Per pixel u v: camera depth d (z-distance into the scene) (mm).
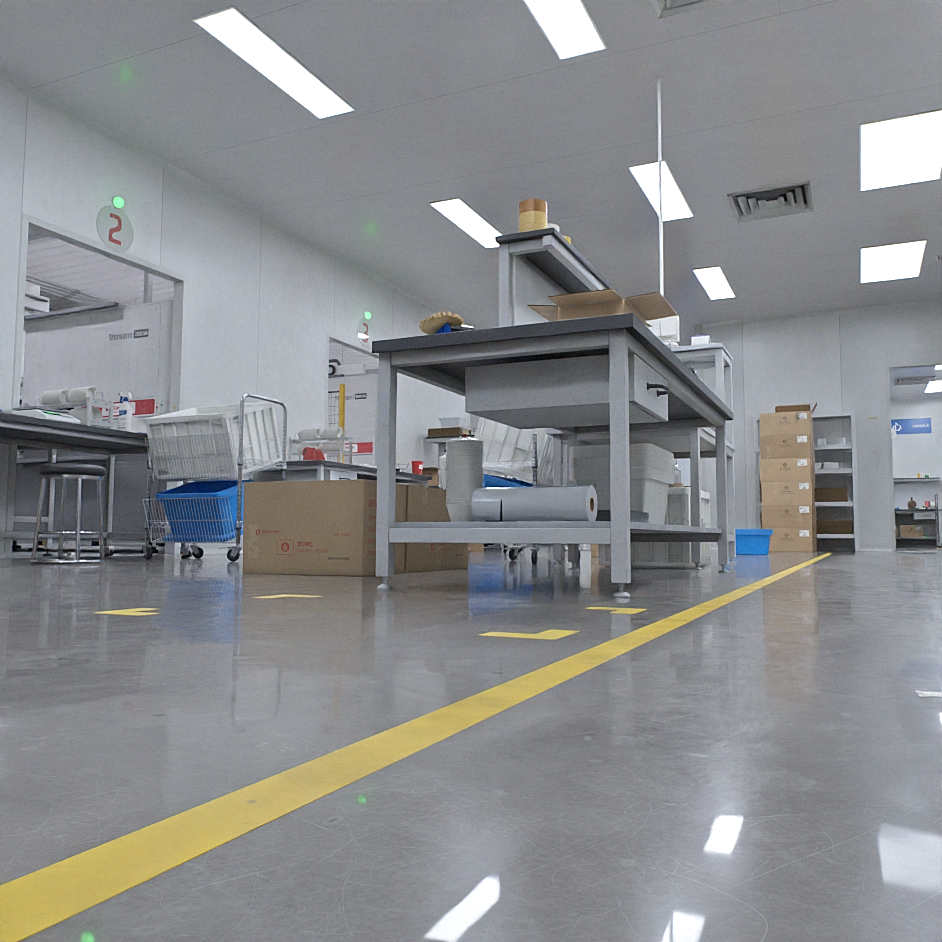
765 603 1899
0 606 1722
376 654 1043
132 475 7097
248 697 761
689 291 10050
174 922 317
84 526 7287
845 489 10280
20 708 707
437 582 2721
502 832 415
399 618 1508
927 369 14585
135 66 5291
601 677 879
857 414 10675
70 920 318
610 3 4645
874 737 618
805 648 1120
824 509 10749
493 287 9926
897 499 17428
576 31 4880
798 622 1469
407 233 8176
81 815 438
